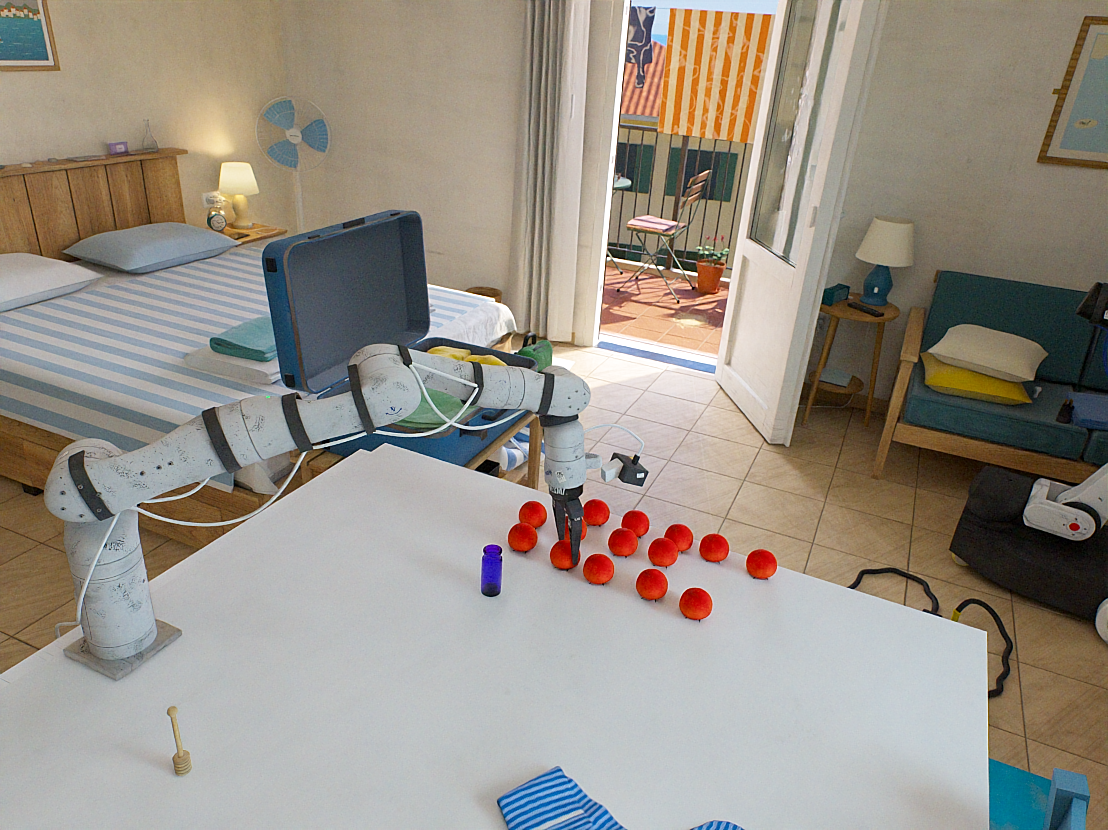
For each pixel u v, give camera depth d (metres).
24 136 3.570
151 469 1.090
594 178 4.296
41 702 1.146
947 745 1.186
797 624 1.405
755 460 3.580
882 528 3.146
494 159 4.493
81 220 3.837
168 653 1.244
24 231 3.609
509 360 2.800
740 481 3.402
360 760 1.090
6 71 3.444
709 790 1.085
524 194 4.498
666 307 5.483
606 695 1.225
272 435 1.122
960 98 3.492
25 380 2.698
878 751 1.166
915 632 1.409
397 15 4.409
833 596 1.483
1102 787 2.104
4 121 3.482
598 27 3.996
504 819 1.025
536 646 1.310
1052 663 2.516
